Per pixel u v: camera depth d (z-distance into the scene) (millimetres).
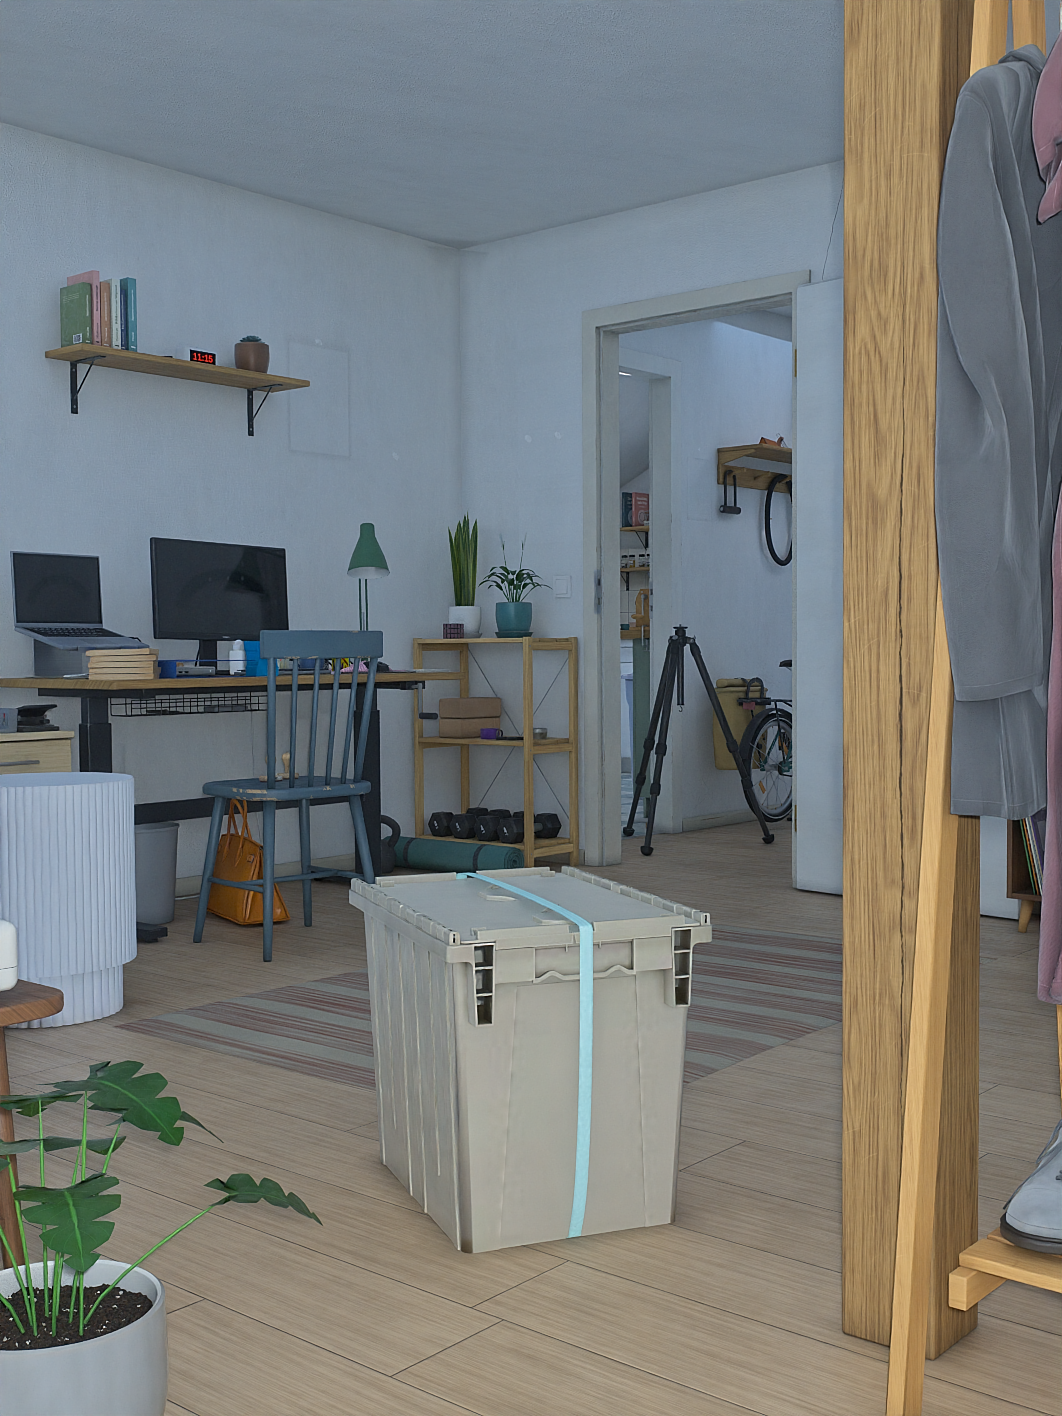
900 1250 1630
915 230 1745
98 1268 1571
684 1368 1774
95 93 4430
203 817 4844
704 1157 2506
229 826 4805
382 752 5929
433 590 6121
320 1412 1677
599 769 5828
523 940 2072
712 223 5419
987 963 4016
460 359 6208
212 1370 1777
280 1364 1791
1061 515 1508
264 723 5488
